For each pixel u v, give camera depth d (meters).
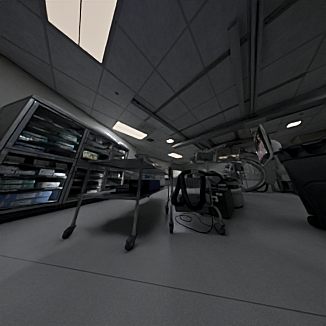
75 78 1.584
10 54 1.292
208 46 1.187
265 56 1.273
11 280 0.392
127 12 0.956
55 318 0.286
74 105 2.140
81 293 0.351
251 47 1.139
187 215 1.183
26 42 1.176
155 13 0.959
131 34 1.099
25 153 1.030
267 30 1.056
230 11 0.942
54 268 0.448
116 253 0.546
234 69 1.387
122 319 0.286
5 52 1.272
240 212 1.334
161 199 2.211
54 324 0.275
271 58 1.292
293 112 1.978
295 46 1.176
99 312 0.301
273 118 2.171
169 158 6.952
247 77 1.527
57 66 1.420
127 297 0.341
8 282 0.384
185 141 3.635
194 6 0.918
